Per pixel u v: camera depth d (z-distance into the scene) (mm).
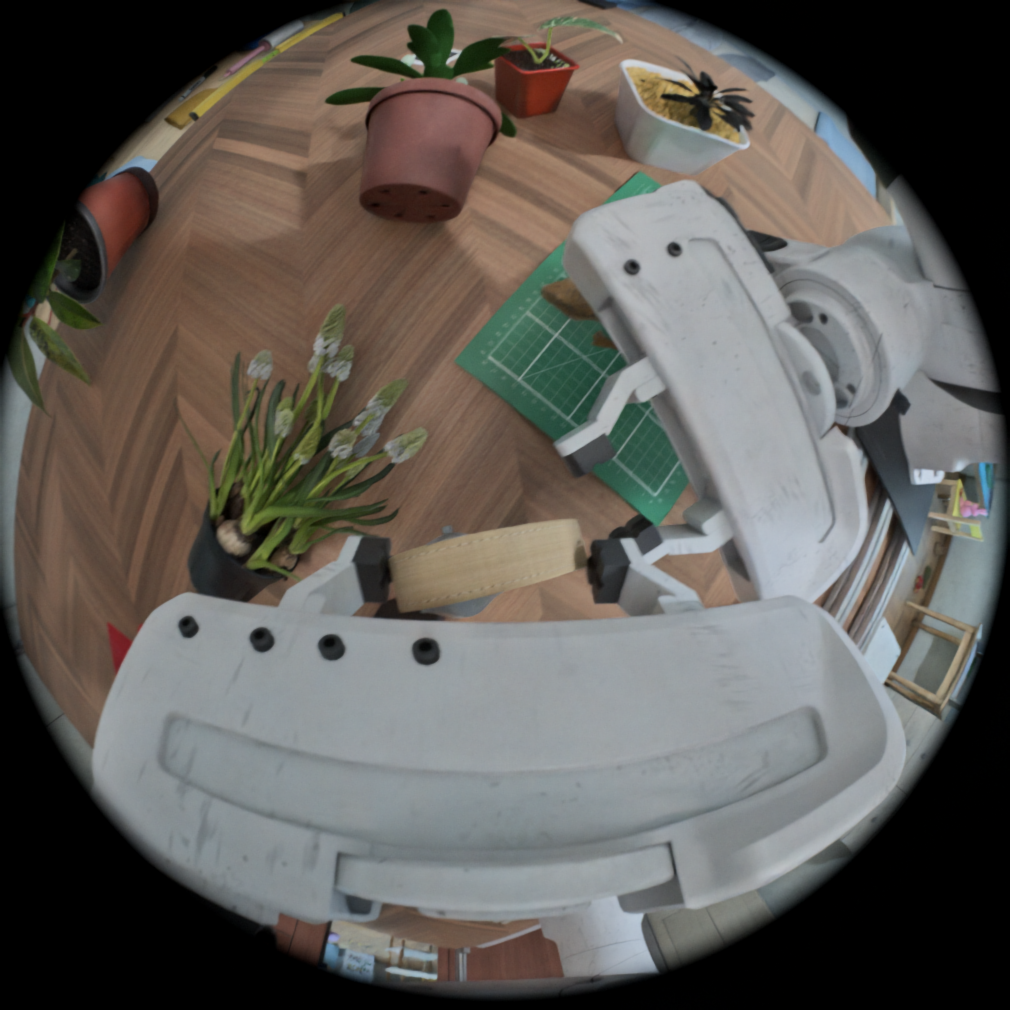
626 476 313
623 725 61
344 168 273
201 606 78
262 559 221
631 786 51
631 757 55
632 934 199
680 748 56
